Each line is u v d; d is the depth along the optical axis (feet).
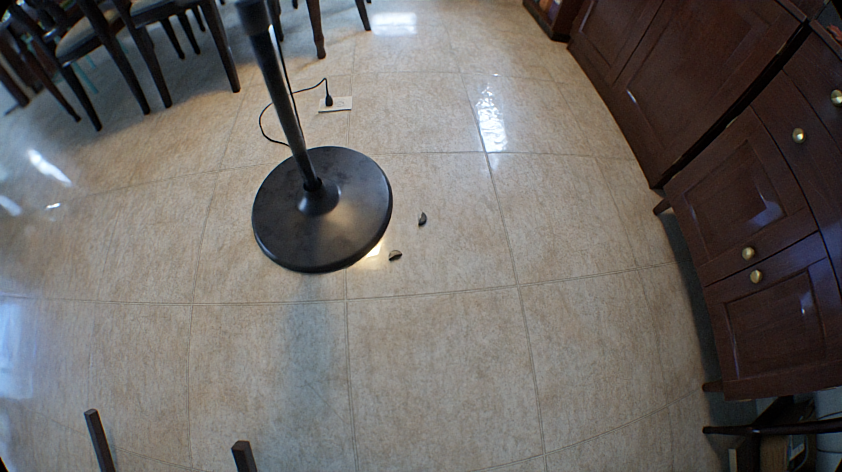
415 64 3.540
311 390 1.937
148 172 2.598
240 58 3.515
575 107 3.479
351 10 4.207
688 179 2.204
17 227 2.046
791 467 0.944
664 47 2.268
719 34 1.544
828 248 0.843
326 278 2.301
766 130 1.278
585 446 1.854
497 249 2.519
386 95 3.228
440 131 3.037
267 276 2.262
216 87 3.220
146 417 1.617
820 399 1.063
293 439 1.768
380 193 2.575
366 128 2.984
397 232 2.514
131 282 2.078
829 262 0.833
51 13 1.114
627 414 1.961
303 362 2.017
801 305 1.055
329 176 2.573
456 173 2.818
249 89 3.200
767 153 1.311
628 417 1.950
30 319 1.636
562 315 2.312
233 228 2.409
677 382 2.075
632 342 2.235
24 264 1.871
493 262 2.466
